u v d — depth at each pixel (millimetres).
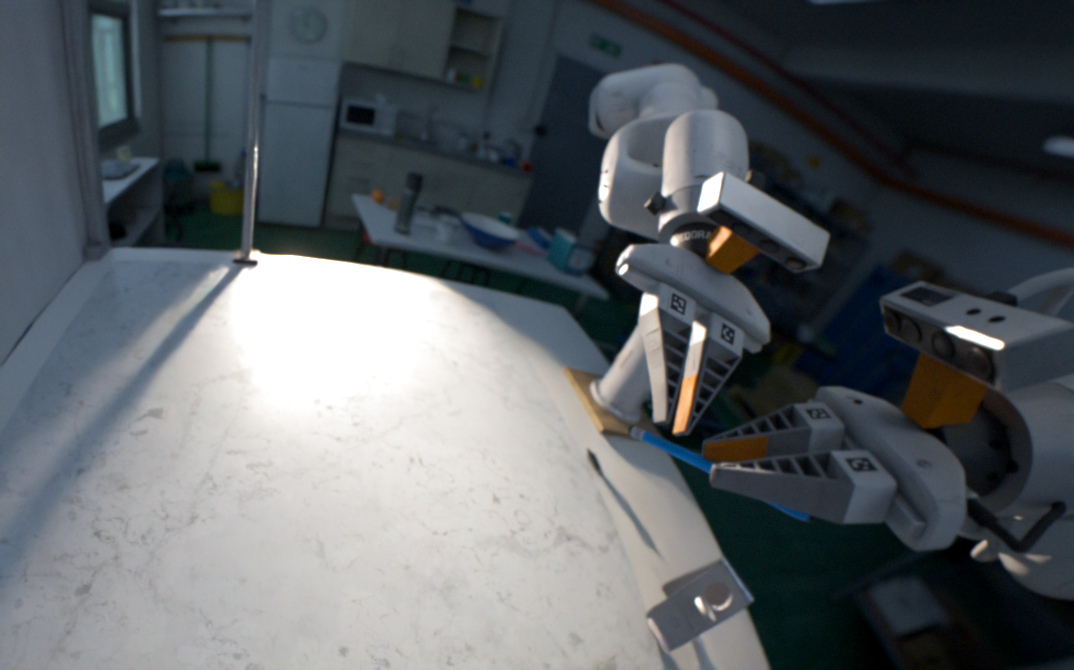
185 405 630
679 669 352
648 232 282
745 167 160
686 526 499
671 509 522
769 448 152
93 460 556
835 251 2123
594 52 2128
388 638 411
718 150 166
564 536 491
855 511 92
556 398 693
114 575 451
